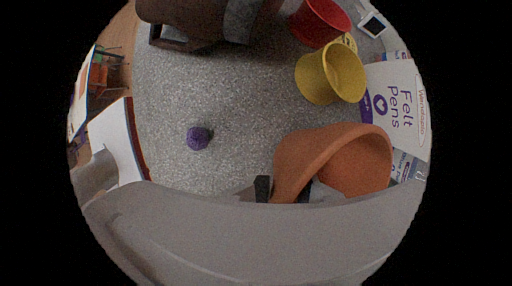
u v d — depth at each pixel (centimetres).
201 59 16.2
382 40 13.8
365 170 11.5
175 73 16.4
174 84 16.8
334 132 7.4
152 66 15.6
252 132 19.0
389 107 11.0
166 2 5.2
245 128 18.9
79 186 9.6
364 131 6.3
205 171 20.1
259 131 19.1
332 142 6.6
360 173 12.4
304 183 6.8
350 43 15.6
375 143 8.5
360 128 6.3
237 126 18.8
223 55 16.3
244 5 6.2
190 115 18.0
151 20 8.2
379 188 9.0
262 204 5.3
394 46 10.3
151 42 12.7
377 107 13.8
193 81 16.9
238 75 17.1
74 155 93.7
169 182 20.4
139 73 15.6
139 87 16.2
